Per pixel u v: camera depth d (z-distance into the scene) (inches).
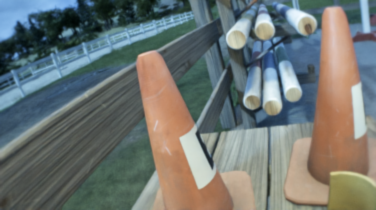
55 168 14.10
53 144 14.27
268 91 44.65
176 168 12.91
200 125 41.69
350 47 11.68
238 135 24.99
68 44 1874.53
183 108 12.80
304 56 126.96
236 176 18.49
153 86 11.87
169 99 12.17
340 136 13.14
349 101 12.38
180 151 12.69
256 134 24.15
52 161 13.98
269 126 70.93
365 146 13.28
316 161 15.09
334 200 11.70
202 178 13.34
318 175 15.05
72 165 15.51
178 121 12.47
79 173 15.99
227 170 20.24
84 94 17.97
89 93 18.21
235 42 38.01
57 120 14.85
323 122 13.86
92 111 18.19
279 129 23.71
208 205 13.69
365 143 13.25
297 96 44.24
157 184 20.99
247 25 44.96
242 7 103.44
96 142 18.16
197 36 46.62
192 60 41.97
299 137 21.39
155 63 11.71
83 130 17.02
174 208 13.93
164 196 14.37
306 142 19.63
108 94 20.28
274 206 15.08
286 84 46.07
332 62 12.27
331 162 13.95
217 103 54.23
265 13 55.82
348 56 11.76
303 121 67.62
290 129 23.08
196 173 13.14
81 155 16.47
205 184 13.46
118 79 21.86
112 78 21.22
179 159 12.77
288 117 72.37
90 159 17.26
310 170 15.98
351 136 12.87
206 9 62.61
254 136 23.92
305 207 14.09
